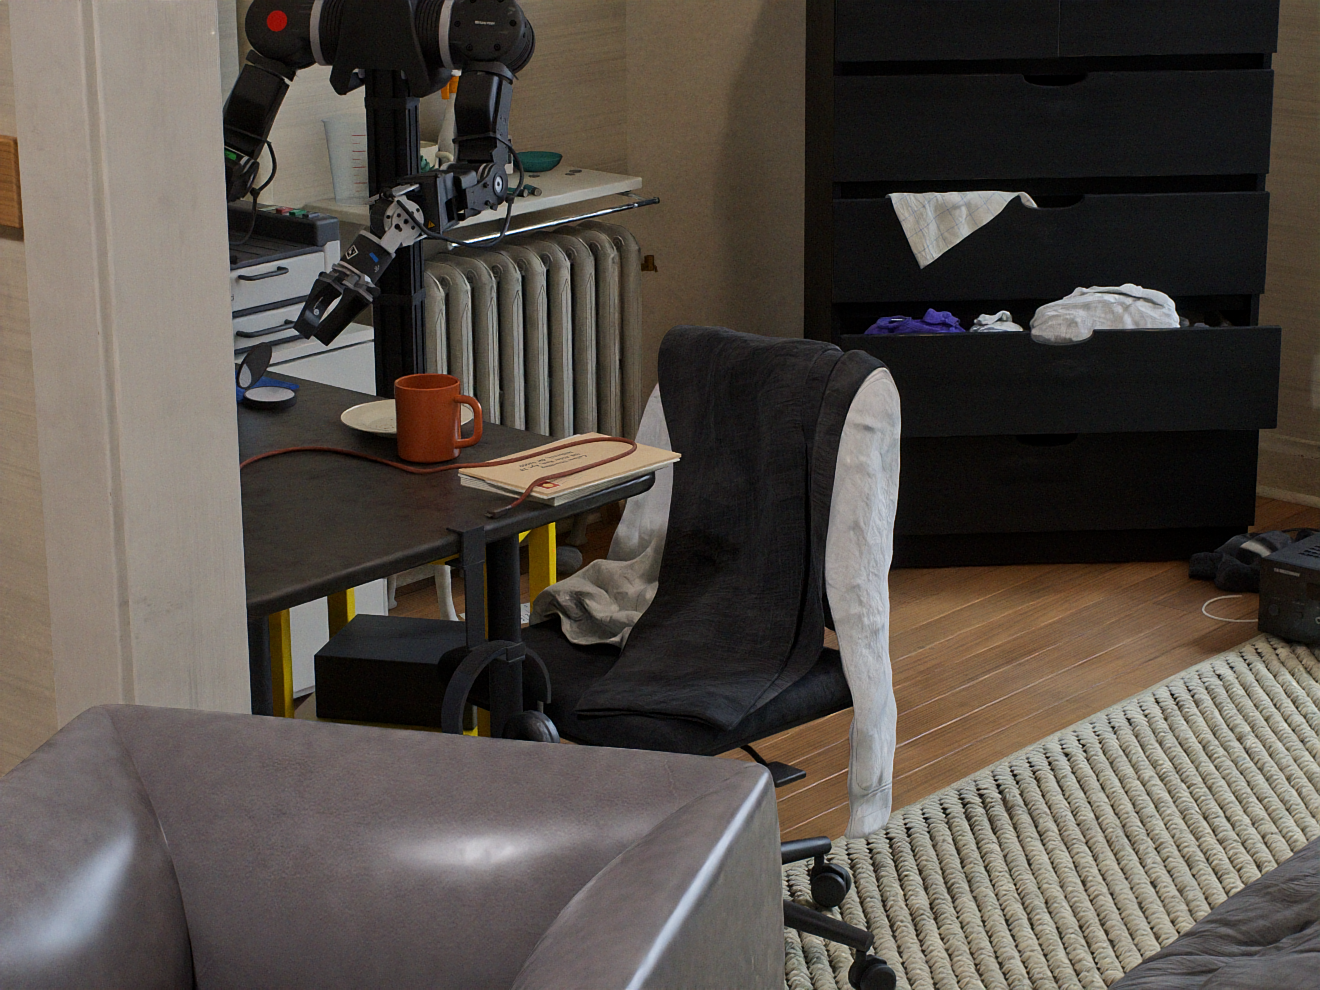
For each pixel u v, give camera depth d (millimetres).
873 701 3849
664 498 4047
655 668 3788
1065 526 5617
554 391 5498
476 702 3896
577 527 5822
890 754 3913
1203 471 5604
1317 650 5226
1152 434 5577
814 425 3843
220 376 3069
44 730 3197
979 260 5472
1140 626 5354
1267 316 6070
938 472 5571
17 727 3229
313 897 2750
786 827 4483
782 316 6025
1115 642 5273
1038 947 4073
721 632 3827
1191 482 5608
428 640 4542
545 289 5405
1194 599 5498
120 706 2923
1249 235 5491
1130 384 5423
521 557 5769
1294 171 5956
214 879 2791
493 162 4187
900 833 4447
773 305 6017
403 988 2725
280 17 4261
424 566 5659
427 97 5472
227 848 2793
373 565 3316
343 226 5374
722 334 3993
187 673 3109
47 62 2908
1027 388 5413
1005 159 5434
